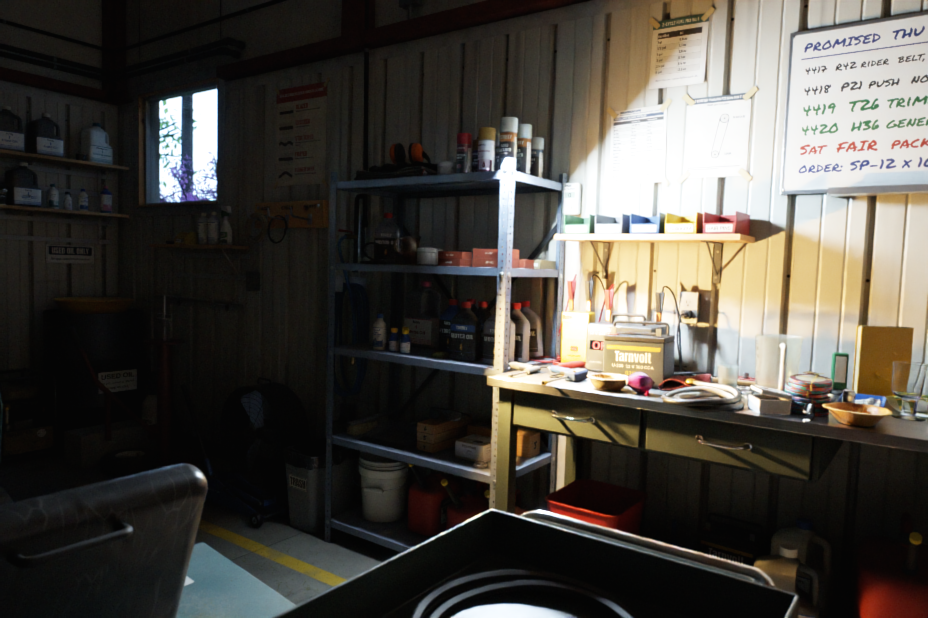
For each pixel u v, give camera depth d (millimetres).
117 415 4215
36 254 4319
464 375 3022
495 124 2875
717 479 2390
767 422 1725
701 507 2440
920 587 1685
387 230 2951
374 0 3259
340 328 3418
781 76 2219
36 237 4308
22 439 3879
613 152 2567
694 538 2446
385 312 3286
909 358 1972
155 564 938
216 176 4034
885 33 2035
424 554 874
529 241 2800
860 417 1619
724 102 2324
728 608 806
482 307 2666
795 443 1719
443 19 2938
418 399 3185
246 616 1251
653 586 860
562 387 2066
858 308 2116
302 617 709
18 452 3866
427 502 2772
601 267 2617
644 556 865
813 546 2086
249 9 3707
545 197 2755
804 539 2048
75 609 863
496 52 2858
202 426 4227
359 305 3261
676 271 2447
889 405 1935
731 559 2209
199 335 4208
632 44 2510
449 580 913
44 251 4356
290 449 3126
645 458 2563
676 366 2439
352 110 3363
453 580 914
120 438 3997
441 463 2563
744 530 2270
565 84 2676
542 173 2661
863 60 2070
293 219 3593
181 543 960
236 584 1345
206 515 3206
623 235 2348
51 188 4232
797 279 2215
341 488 3130
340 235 3447
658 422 1927
